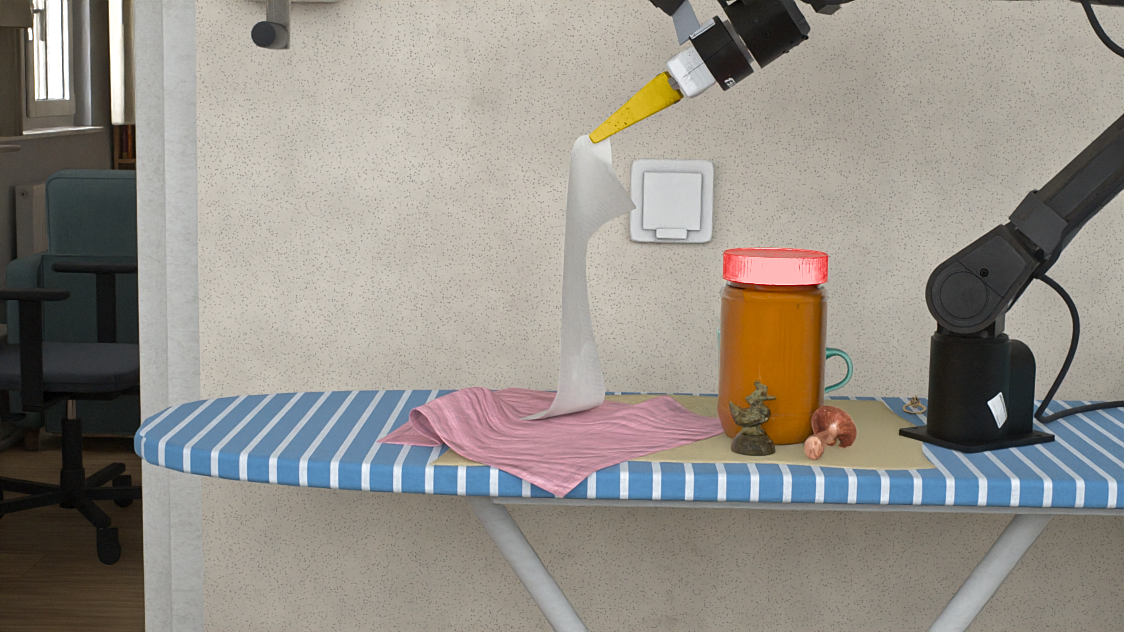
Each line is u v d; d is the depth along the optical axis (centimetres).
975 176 163.4
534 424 139.1
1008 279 129.4
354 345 166.5
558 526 168.7
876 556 168.7
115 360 413.4
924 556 168.7
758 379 131.9
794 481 123.4
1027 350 136.7
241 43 162.5
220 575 169.9
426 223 164.7
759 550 168.8
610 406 147.5
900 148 163.1
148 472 189.9
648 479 123.5
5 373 399.2
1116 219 163.8
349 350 166.6
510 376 166.7
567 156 163.6
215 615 170.5
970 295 130.7
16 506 412.5
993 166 163.2
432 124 163.4
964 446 131.4
